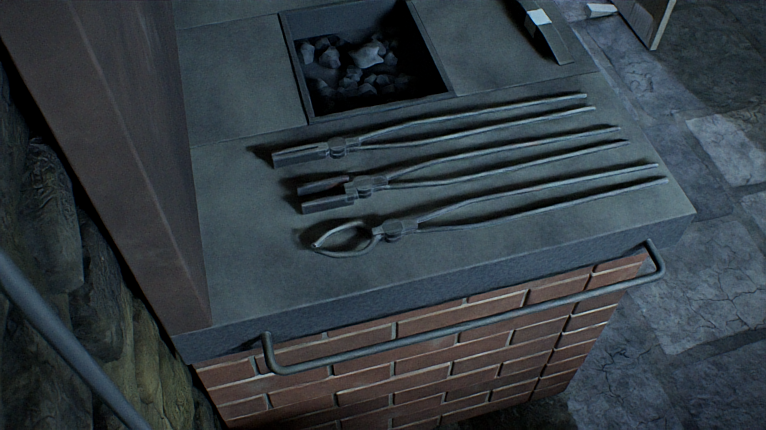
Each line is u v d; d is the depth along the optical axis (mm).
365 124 1065
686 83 2241
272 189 984
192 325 829
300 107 1086
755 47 2369
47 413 440
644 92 2209
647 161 1028
